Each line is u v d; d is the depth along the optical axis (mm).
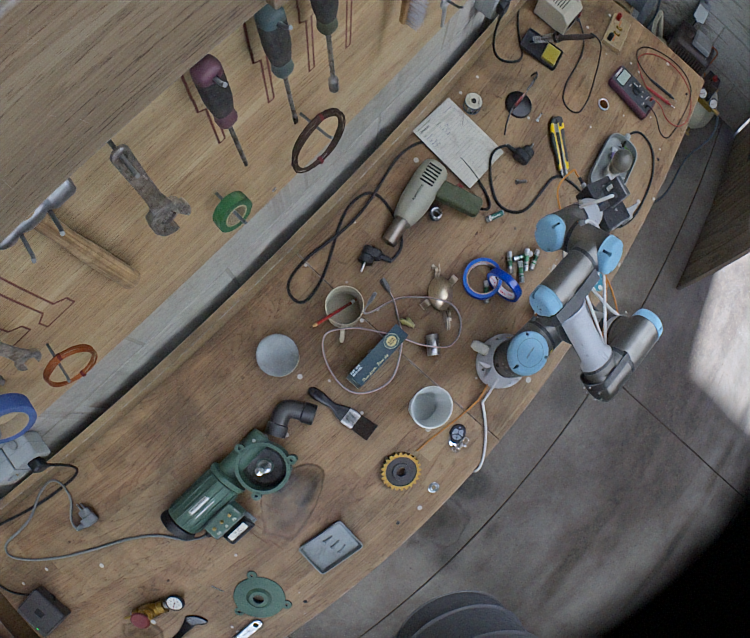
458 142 1383
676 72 1441
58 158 370
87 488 1005
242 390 1129
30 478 953
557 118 1380
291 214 1252
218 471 963
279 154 908
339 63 867
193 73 543
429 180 1264
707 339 1752
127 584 875
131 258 734
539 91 1444
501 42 1530
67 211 555
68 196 483
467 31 1473
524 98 1422
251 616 836
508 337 1078
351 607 1416
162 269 837
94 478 1020
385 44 970
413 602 1403
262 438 1014
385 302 1209
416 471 993
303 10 682
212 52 591
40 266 572
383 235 1253
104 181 578
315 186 1257
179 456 1053
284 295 1234
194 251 889
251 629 808
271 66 642
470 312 1178
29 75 304
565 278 755
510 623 1042
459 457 1011
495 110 1426
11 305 567
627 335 760
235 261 1165
